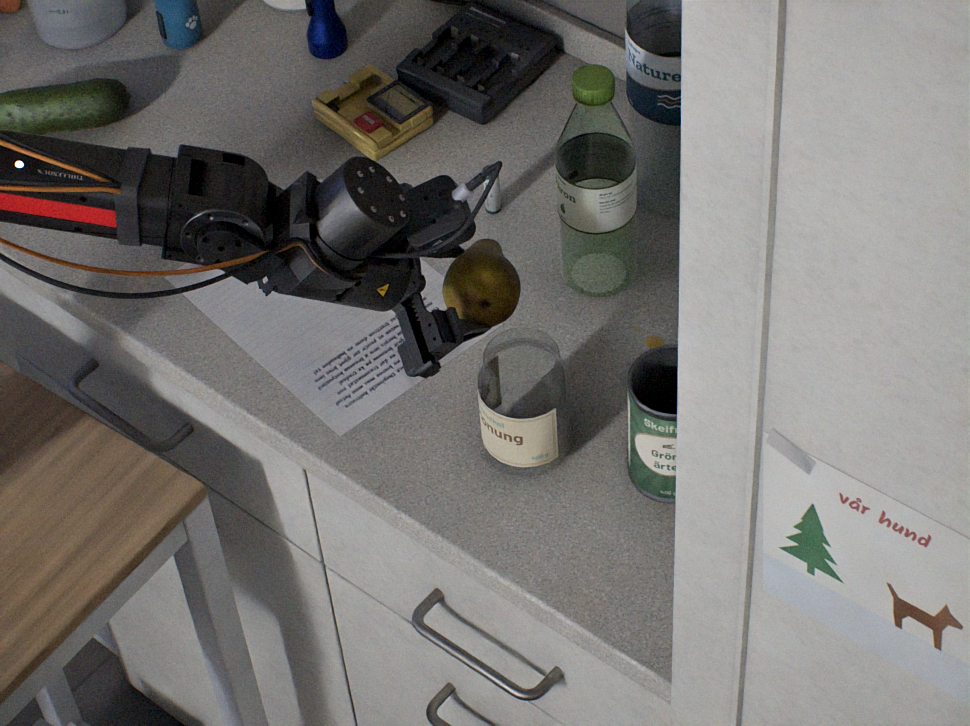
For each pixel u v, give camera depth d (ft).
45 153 4.759
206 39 6.835
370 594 6.118
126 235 4.868
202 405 6.071
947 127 2.996
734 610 4.253
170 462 6.518
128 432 6.215
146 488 5.844
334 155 6.428
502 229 6.179
